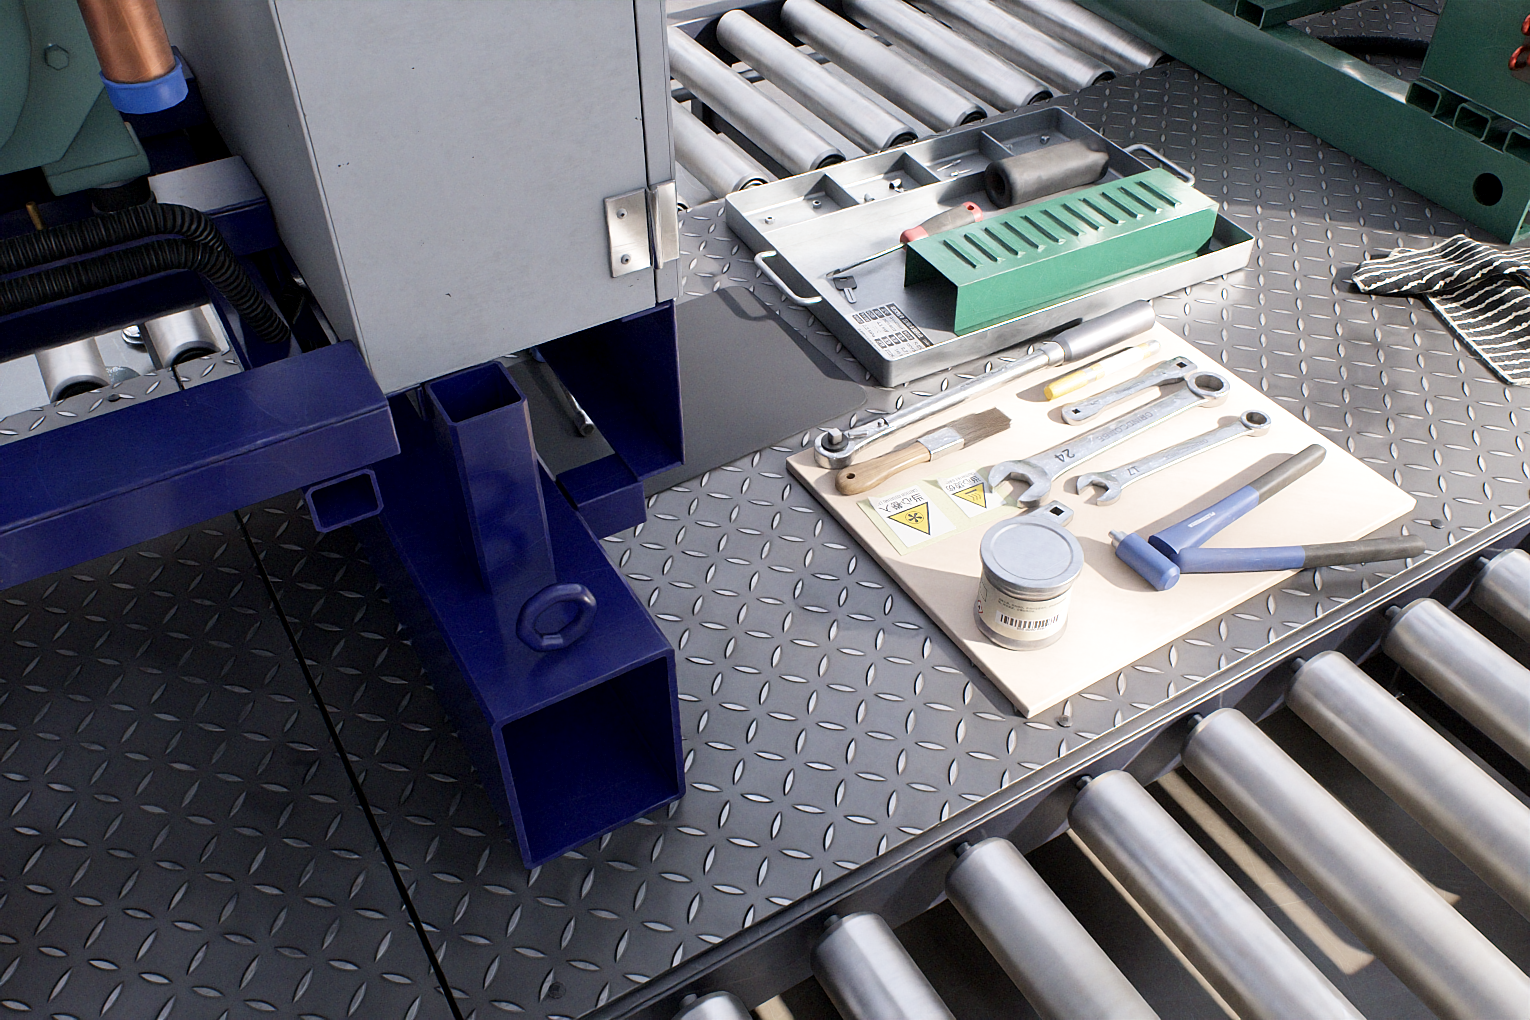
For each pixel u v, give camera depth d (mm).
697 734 997
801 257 1474
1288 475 1160
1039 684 1015
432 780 969
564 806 944
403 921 886
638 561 1132
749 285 1441
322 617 1088
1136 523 1144
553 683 822
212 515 718
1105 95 1766
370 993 849
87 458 698
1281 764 971
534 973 858
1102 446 1205
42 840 934
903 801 952
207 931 882
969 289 1338
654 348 931
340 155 696
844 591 1104
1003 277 1351
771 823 939
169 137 1042
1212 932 880
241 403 731
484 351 818
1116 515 1152
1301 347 1349
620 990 849
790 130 1702
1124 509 1157
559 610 867
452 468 819
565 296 824
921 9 2101
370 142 701
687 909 891
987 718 1006
